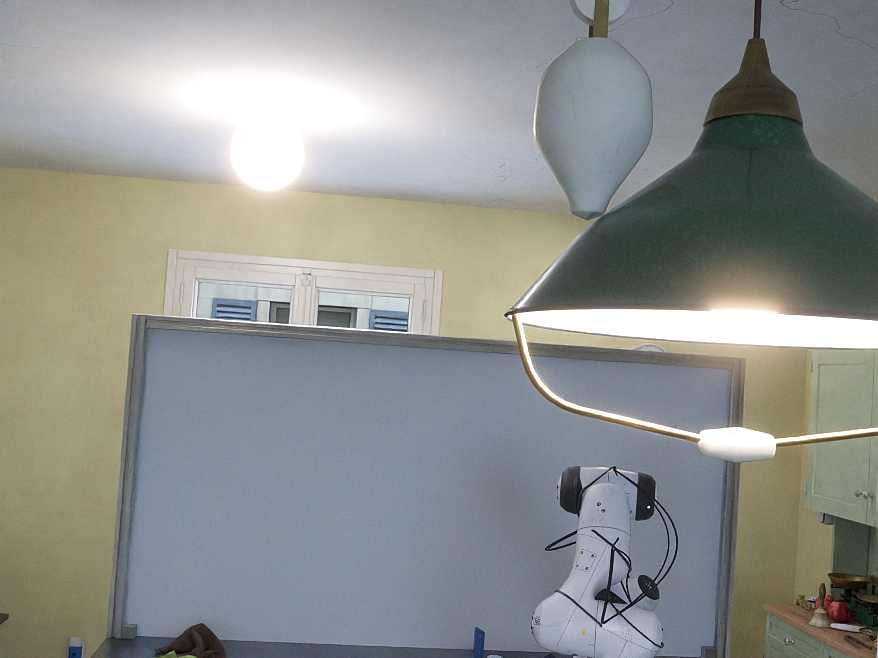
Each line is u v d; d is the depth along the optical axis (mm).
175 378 3020
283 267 4657
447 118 3222
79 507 4520
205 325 3007
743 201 628
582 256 668
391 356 3100
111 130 3697
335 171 4180
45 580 4489
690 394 3207
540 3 2203
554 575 3129
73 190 4580
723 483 3199
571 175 705
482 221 4777
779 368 4902
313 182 4453
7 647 4458
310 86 2964
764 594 4843
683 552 3181
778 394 4896
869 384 3750
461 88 2883
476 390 3126
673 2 2144
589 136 686
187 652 2802
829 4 2091
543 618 1967
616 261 634
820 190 642
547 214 4813
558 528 3137
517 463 3131
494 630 3100
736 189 643
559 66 700
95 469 4535
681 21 2250
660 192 677
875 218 627
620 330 886
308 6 2315
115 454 4548
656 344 4786
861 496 3746
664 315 884
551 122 698
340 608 3047
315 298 4666
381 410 3089
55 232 4563
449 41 2491
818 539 4664
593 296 620
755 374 4888
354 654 2944
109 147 3996
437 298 4721
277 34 2523
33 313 4537
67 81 3073
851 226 610
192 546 3004
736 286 577
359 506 3068
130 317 4582
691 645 3171
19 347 4523
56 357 4539
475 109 3094
